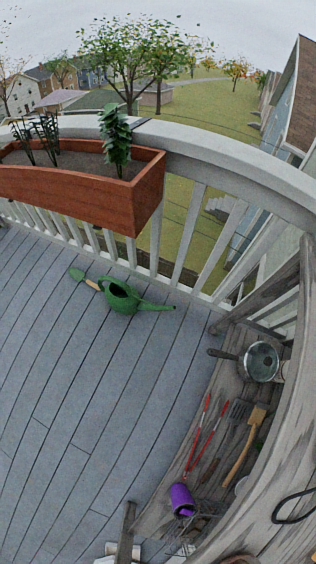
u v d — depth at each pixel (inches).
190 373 40.54
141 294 47.94
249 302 25.39
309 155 49.74
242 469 22.22
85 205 15.73
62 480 28.05
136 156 15.57
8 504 20.64
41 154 17.05
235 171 13.76
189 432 25.68
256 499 6.05
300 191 11.91
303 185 12.09
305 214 14.59
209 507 17.26
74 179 13.19
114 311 45.96
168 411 37.00
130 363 41.16
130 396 38.17
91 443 33.14
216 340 43.69
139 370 40.60
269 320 55.71
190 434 25.53
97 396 37.80
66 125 15.60
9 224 57.44
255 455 23.21
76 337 43.01
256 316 36.90
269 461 7.23
